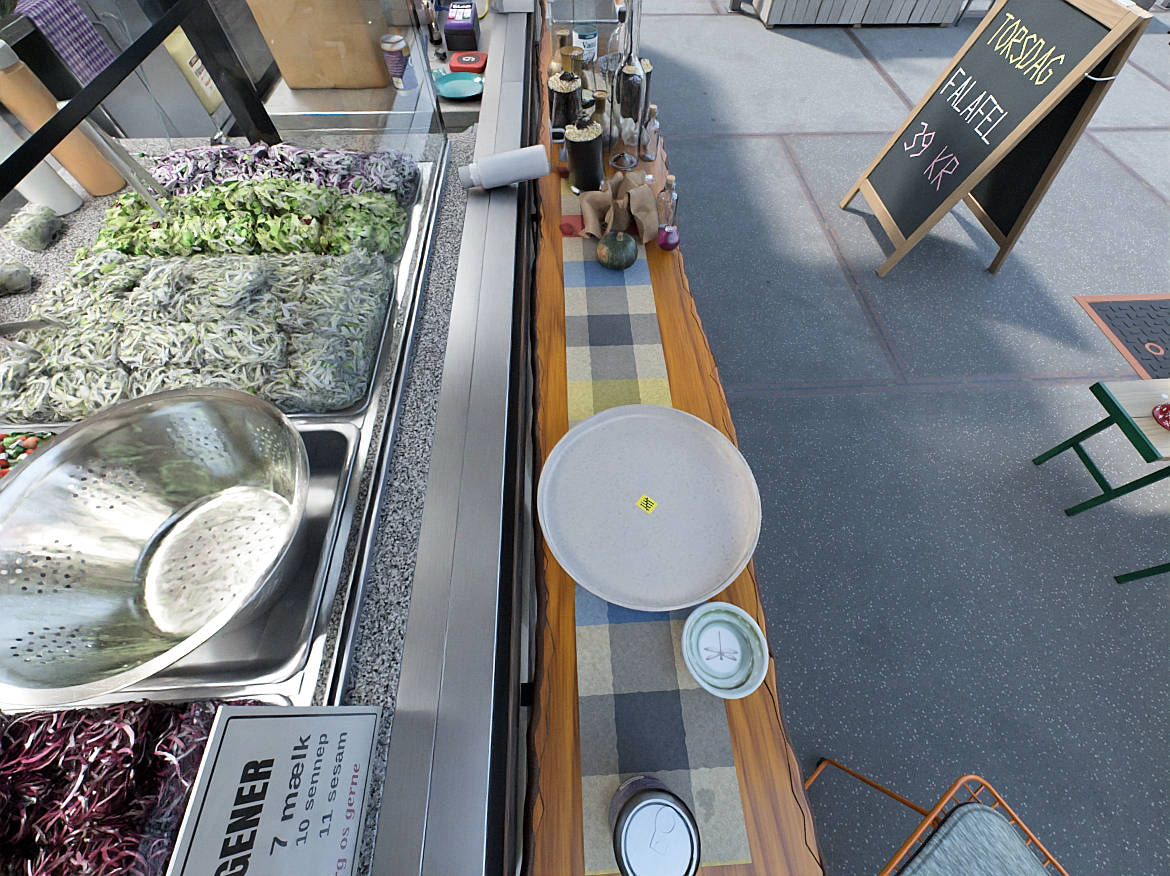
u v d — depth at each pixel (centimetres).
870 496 163.0
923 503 161.9
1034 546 154.3
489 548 54.8
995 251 233.4
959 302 214.1
